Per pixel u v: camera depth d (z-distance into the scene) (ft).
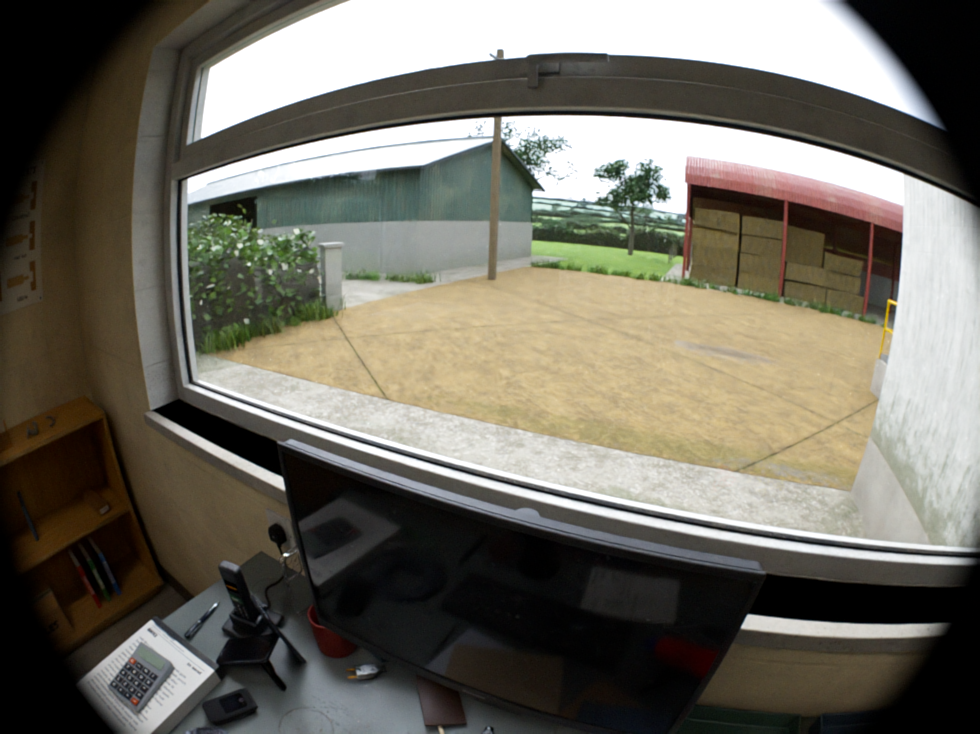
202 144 3.049
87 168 3.556
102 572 4.835
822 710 1.705
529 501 2.563
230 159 2.855
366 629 1.916
